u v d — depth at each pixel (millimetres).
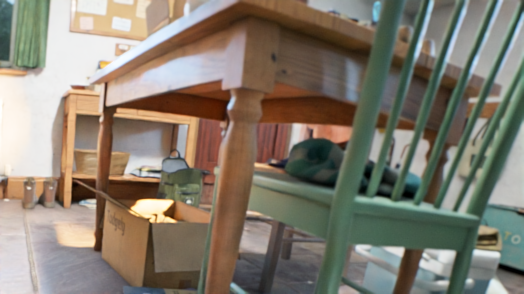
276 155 3351
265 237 2376
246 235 2370
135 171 2899
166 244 1233
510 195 2469
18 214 2396
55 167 2912
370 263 1274
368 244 571
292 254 2041
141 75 1083
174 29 713
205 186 3319
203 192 3334
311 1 2864
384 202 542
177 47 821
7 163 2813
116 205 1475
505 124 540
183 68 808
